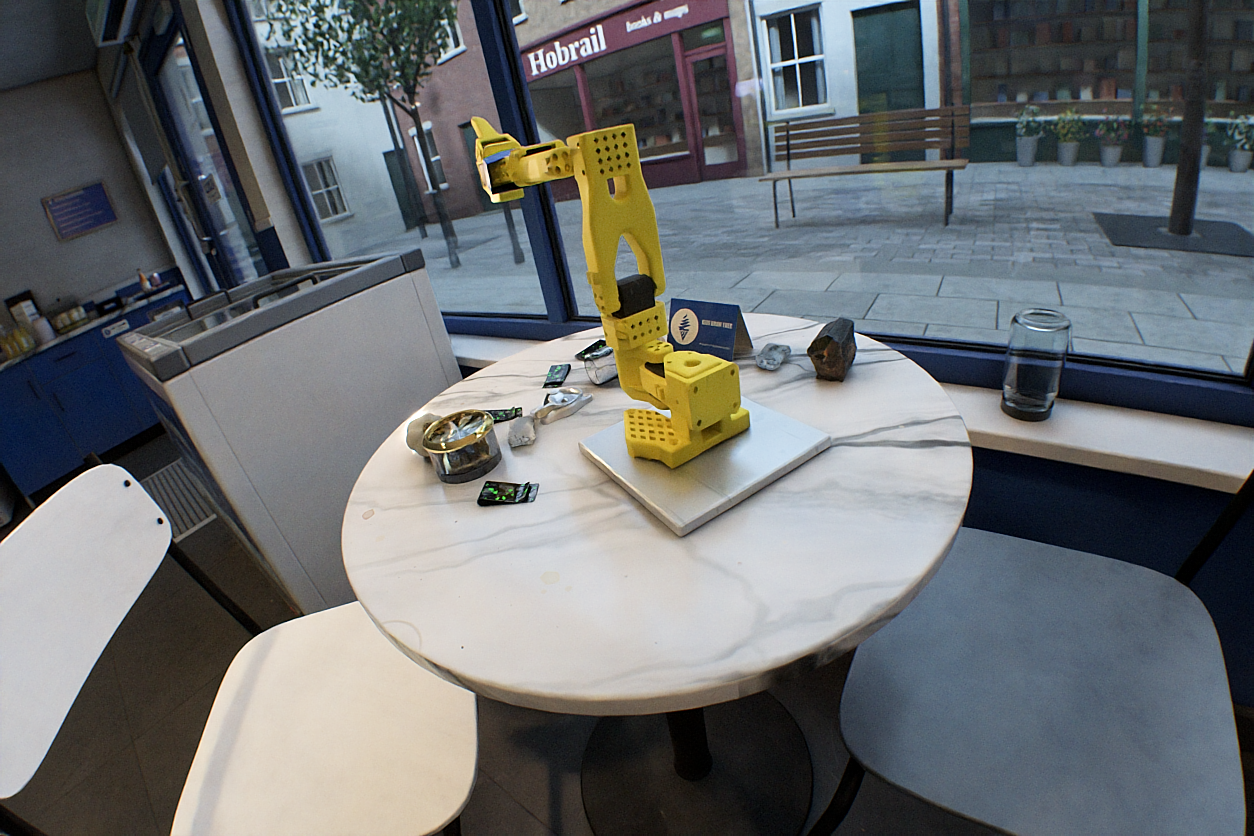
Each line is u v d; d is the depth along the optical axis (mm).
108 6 1809
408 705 599
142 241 3355
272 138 1808
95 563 539
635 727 936
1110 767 344
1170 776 314
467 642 312
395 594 363
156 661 1353
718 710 926
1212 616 547
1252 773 516
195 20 1579
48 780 1000
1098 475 603
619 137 375
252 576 1648
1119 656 425
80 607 496
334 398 1145
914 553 292
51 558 483
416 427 522
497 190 536
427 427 522
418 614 341
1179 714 352
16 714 364
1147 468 525
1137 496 575
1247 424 502
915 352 798
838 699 909
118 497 600
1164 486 545
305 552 1140
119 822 899
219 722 612
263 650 718
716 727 895
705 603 300
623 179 394
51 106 2690
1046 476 655
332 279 1117
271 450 1050
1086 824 315
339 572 1214
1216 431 516
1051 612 495
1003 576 555
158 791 968
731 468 390
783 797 764
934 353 778
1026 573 547
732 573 316
